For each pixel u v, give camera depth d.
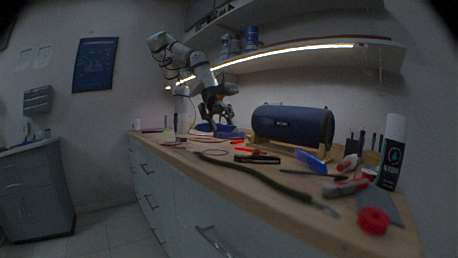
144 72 1.398
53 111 0.846
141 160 1.006
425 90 0.226
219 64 0.787
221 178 0.313
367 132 0.503
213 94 0.529
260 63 0.723
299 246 0.213
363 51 0.315
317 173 0.331
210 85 0.532
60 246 0.748
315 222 0.177
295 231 0.189
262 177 0.303
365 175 0.321
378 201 0.211
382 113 0.429
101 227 1.169
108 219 1.310
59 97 0.851
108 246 0.978
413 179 0.347
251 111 0.987
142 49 1.276
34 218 0.606
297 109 0.508
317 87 0.638
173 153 0.500
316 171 0.371
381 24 0.263
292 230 0.193
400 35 0.215
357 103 0.510
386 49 0.229
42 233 0.662
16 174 0.457
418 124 0.298
